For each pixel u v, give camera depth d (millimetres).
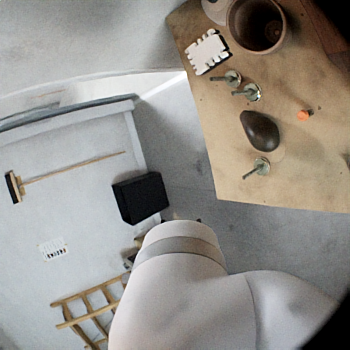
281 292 71
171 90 1731
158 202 2266
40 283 1875
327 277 866
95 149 2234
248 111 395
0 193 1727
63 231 2049
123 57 777
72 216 2103
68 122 1980
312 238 976
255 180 457
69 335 1963
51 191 2000
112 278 2302
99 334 2156
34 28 370
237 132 463
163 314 85
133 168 2453
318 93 266
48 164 1987
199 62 448
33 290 1823
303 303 54
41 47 477
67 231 2070
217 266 127
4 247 1711
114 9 414
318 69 247
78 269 2107
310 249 994
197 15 418
